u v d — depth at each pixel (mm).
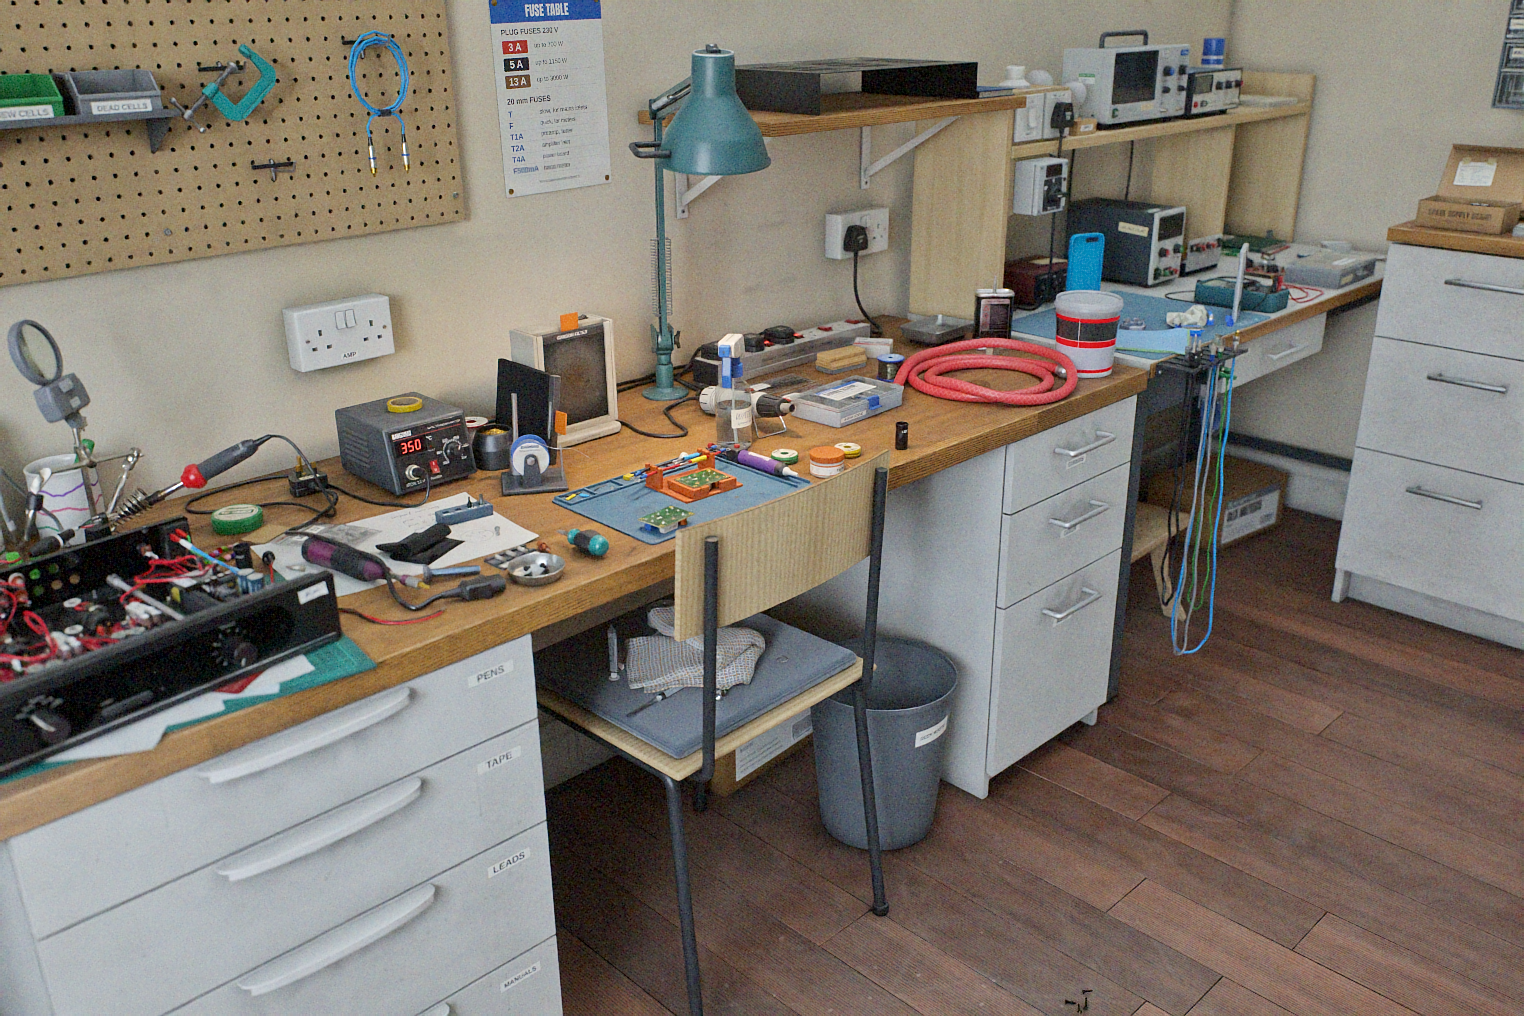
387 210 1913
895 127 2674
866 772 2033
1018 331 2641
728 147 1639
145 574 1464
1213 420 2677
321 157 1823
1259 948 2036
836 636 2581
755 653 1918
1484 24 3081
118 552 1494
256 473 1901
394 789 1438
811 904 2141
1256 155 3505
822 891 2172
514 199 2086
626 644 1958
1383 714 2679
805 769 2509
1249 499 3476
